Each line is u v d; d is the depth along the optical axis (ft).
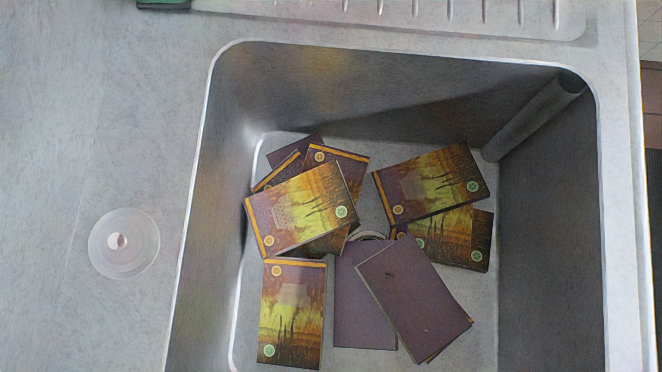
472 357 2.728
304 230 2.623
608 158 1.894
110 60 1.985
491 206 2.925
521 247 2.544
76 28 1.717
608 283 1.785
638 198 1.853
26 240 1.543
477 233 2.794
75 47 1.722
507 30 2.042
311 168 2.767
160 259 1.802
